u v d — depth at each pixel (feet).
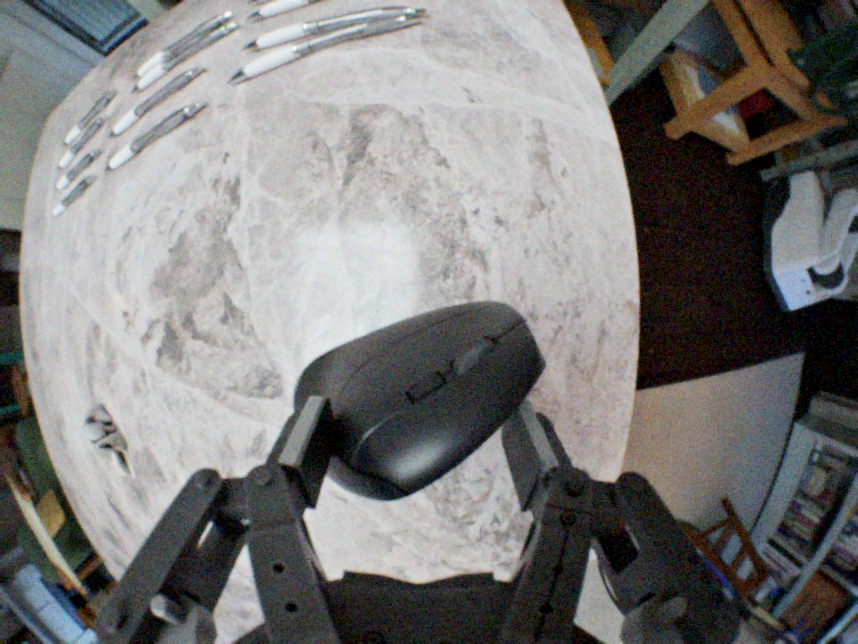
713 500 3.264
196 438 0.526
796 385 2.971
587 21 1.899
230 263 0.481
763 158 2.497
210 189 0.464
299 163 0.458
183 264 0.482
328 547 0.546
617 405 0.494
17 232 2.307
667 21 0.888
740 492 3.260
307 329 0.491
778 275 2.347
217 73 0.425
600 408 0.496
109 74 0.393
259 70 0.408
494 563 0.542
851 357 2.801
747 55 0.833
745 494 3.272
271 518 0.180
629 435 3.114
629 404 0.494
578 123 0.436
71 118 0.410
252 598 0.598
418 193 0.462
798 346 2.881
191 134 0.447
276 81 0.433
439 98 0.439
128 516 0.595
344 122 0.448
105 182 0.457
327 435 0.337
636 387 3.043
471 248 0.471
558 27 0.399
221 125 0.446
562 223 0.461
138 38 0.375
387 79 0.435
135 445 0.543
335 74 0.433
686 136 2.626
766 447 3.139
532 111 0.437
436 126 0.447
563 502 0.204
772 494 3.253
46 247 0.482
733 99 1.321
